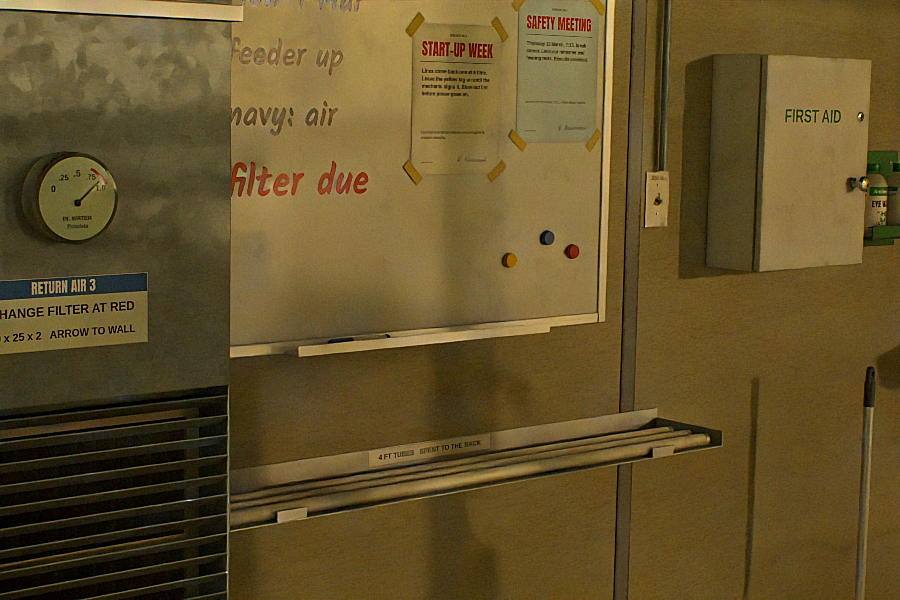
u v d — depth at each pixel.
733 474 3.840
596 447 3.356
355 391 3.123
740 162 3.609
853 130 3.746
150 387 2.426
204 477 2.503
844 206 3.753
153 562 2.571
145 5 2.345
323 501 2.875
